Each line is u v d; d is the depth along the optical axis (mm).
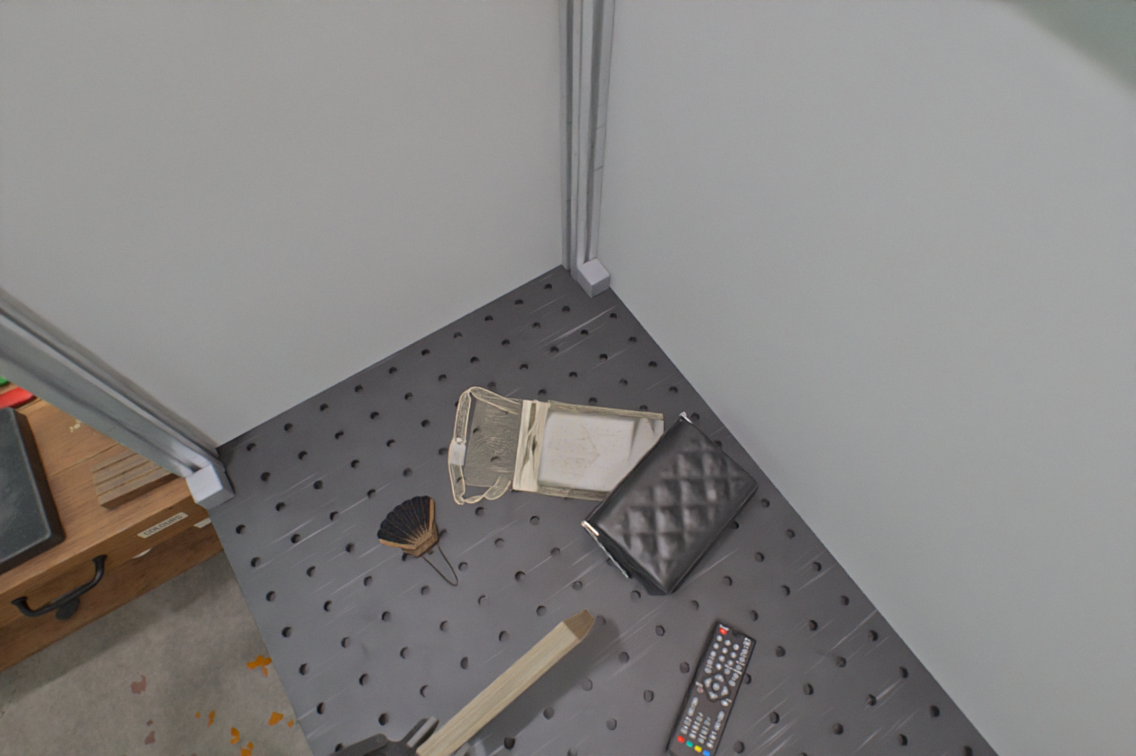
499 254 896
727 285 706
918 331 504
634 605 791
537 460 866
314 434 880
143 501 1012
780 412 749
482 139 711
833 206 512
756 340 713
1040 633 563
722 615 787
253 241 641
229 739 1353
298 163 601
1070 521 473
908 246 470
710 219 668
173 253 600
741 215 620
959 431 521
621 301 983
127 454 1018
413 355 936
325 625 774
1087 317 384
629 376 928
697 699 727
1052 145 352
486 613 783
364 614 780
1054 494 472
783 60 480
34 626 1322
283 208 631
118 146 499
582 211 860
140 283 604
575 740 726
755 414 804
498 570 806
